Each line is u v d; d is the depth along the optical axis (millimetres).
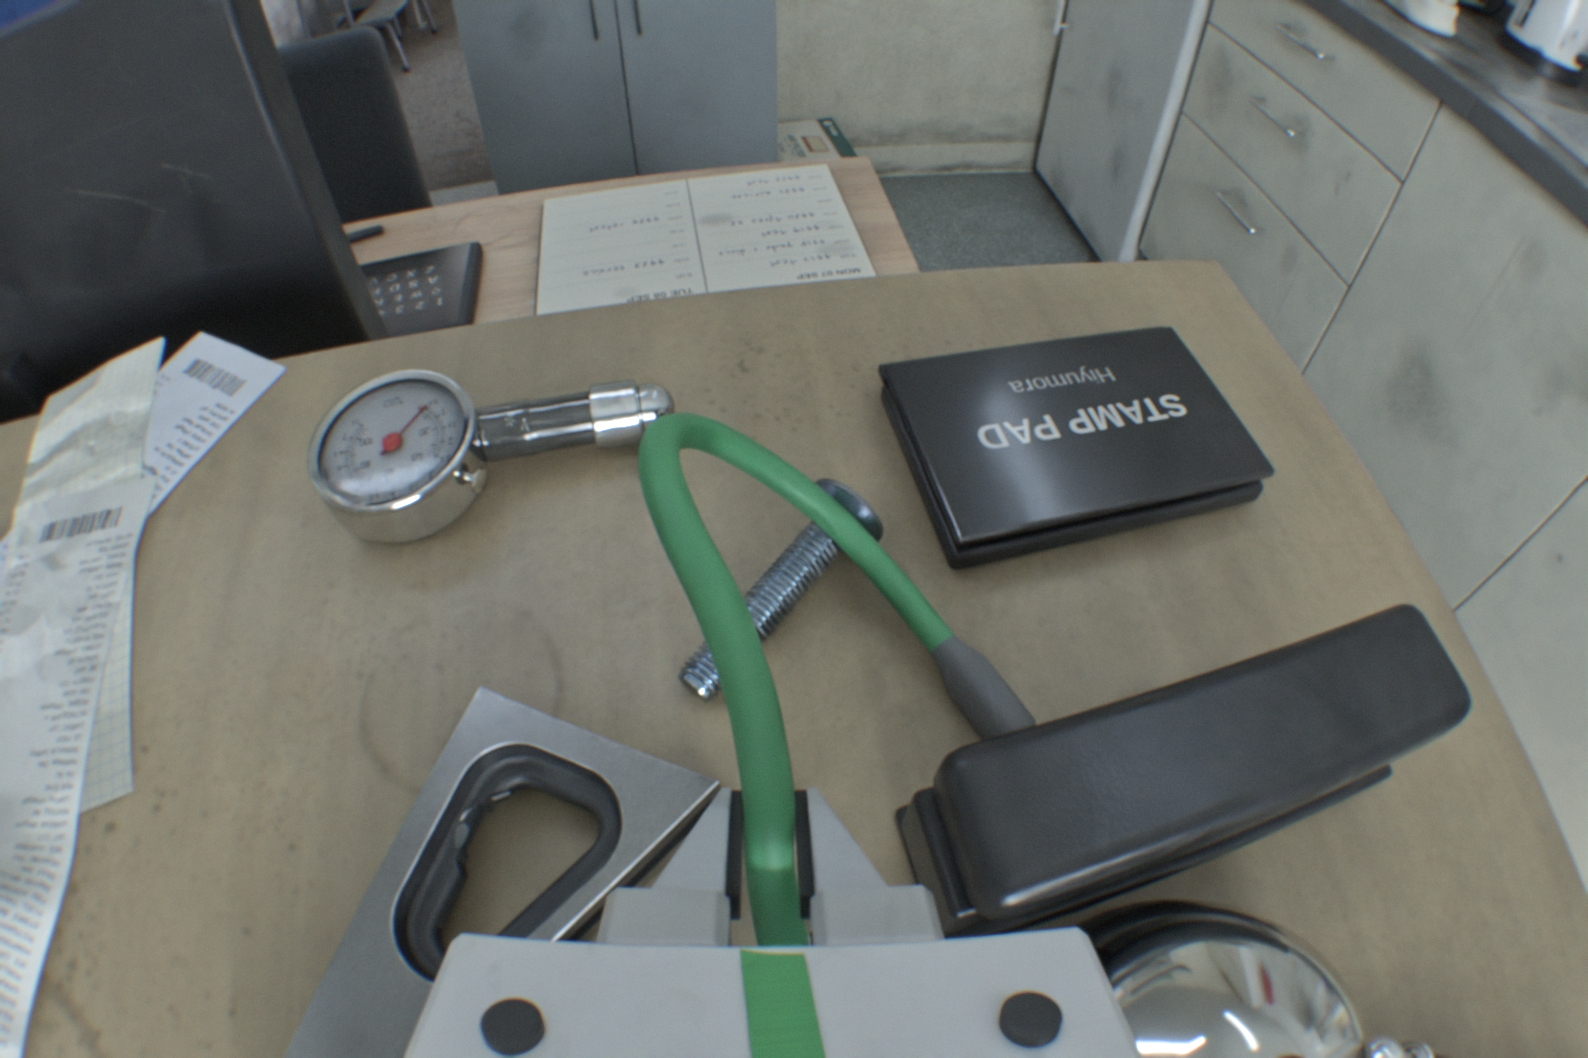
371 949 141
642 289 709
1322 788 146
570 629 213
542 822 180
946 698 204
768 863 119
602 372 273
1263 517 242
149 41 248
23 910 138
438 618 213
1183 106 1520
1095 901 168
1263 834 177
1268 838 180
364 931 143
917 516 239
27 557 213
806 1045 65
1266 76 1226
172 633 204
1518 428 862
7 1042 117
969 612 220
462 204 823
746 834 119
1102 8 1663
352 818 177
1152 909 148
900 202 2136
